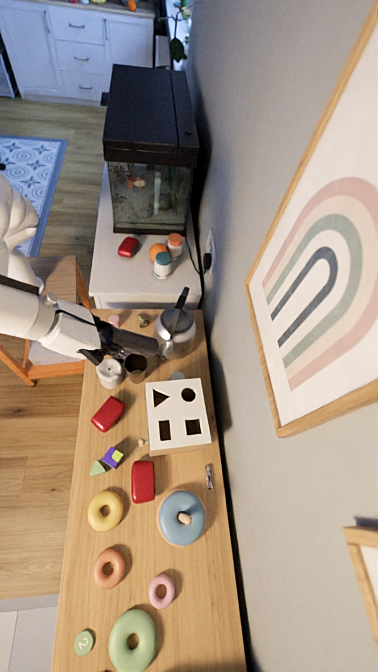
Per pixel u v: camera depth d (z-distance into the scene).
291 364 0.424
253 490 0.614
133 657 0.571
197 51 1.258
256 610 0.599
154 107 1.000
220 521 0.721
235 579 0.667
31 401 1.555
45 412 1.534
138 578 0.648
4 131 2.849
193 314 1.036
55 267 1.228
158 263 1.013
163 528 0.671
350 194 0.302
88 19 2.685
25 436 1.464
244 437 0.670
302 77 0.422
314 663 0.394
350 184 0.302
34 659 1.073
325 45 0.369
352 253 0.299
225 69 0.823
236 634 0.619
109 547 0.671
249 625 0.639
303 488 0.421
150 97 1.036
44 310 0.430
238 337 0.712
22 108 3.111
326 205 0.342
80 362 1.541
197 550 0.686
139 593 0.636
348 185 0.305
